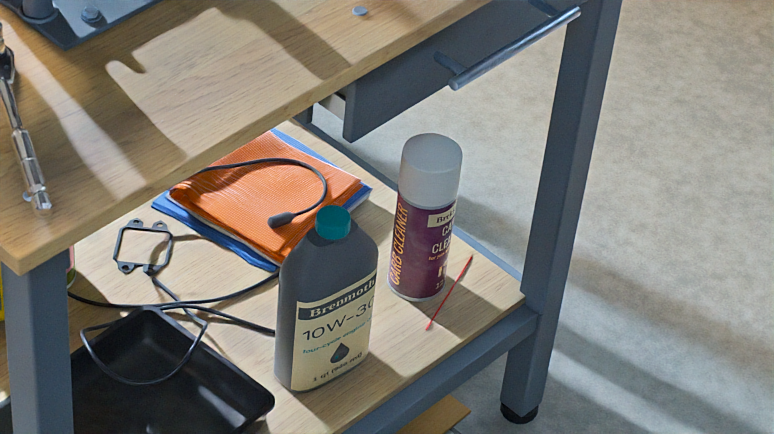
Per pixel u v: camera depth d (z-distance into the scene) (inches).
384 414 85.96
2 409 82.11
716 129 112.98
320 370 85.27
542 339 92.29
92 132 62.76
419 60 71.24
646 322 101.70
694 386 98.70
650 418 97.02
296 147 96.06
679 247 105.83
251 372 86.63
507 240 105.46
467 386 97.87
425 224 87.04
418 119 112.08
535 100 113.87
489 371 98.67
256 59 65.82
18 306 62.94
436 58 71.73
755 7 121.51
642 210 107.75
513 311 90.85
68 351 65.13
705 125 113.18
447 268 91.94
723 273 104.60
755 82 116.25
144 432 83.68
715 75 116.49
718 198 108.80
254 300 89.76
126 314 88.67
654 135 112.29
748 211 108.18
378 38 66.99
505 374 94.93
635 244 105.81
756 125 113.45
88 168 61.55
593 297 102.78
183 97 64.23
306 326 82.92
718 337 101.22
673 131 112.63
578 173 85.47
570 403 97.44
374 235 93.23
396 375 87.00
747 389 98.75
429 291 90.02
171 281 90.31
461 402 97.09
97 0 67.22
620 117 113.24
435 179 85.24
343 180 94.13
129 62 65.33
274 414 84.98
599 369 99.18
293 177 94.00
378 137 110.78
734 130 113.01
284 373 85.46
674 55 117.61
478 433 95.73
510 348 90.64
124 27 66.63
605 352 100.03
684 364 99.74
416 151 85.88
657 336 101.04
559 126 83.91
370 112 70.76
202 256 91.57
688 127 112.96
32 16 66.13
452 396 97.34
